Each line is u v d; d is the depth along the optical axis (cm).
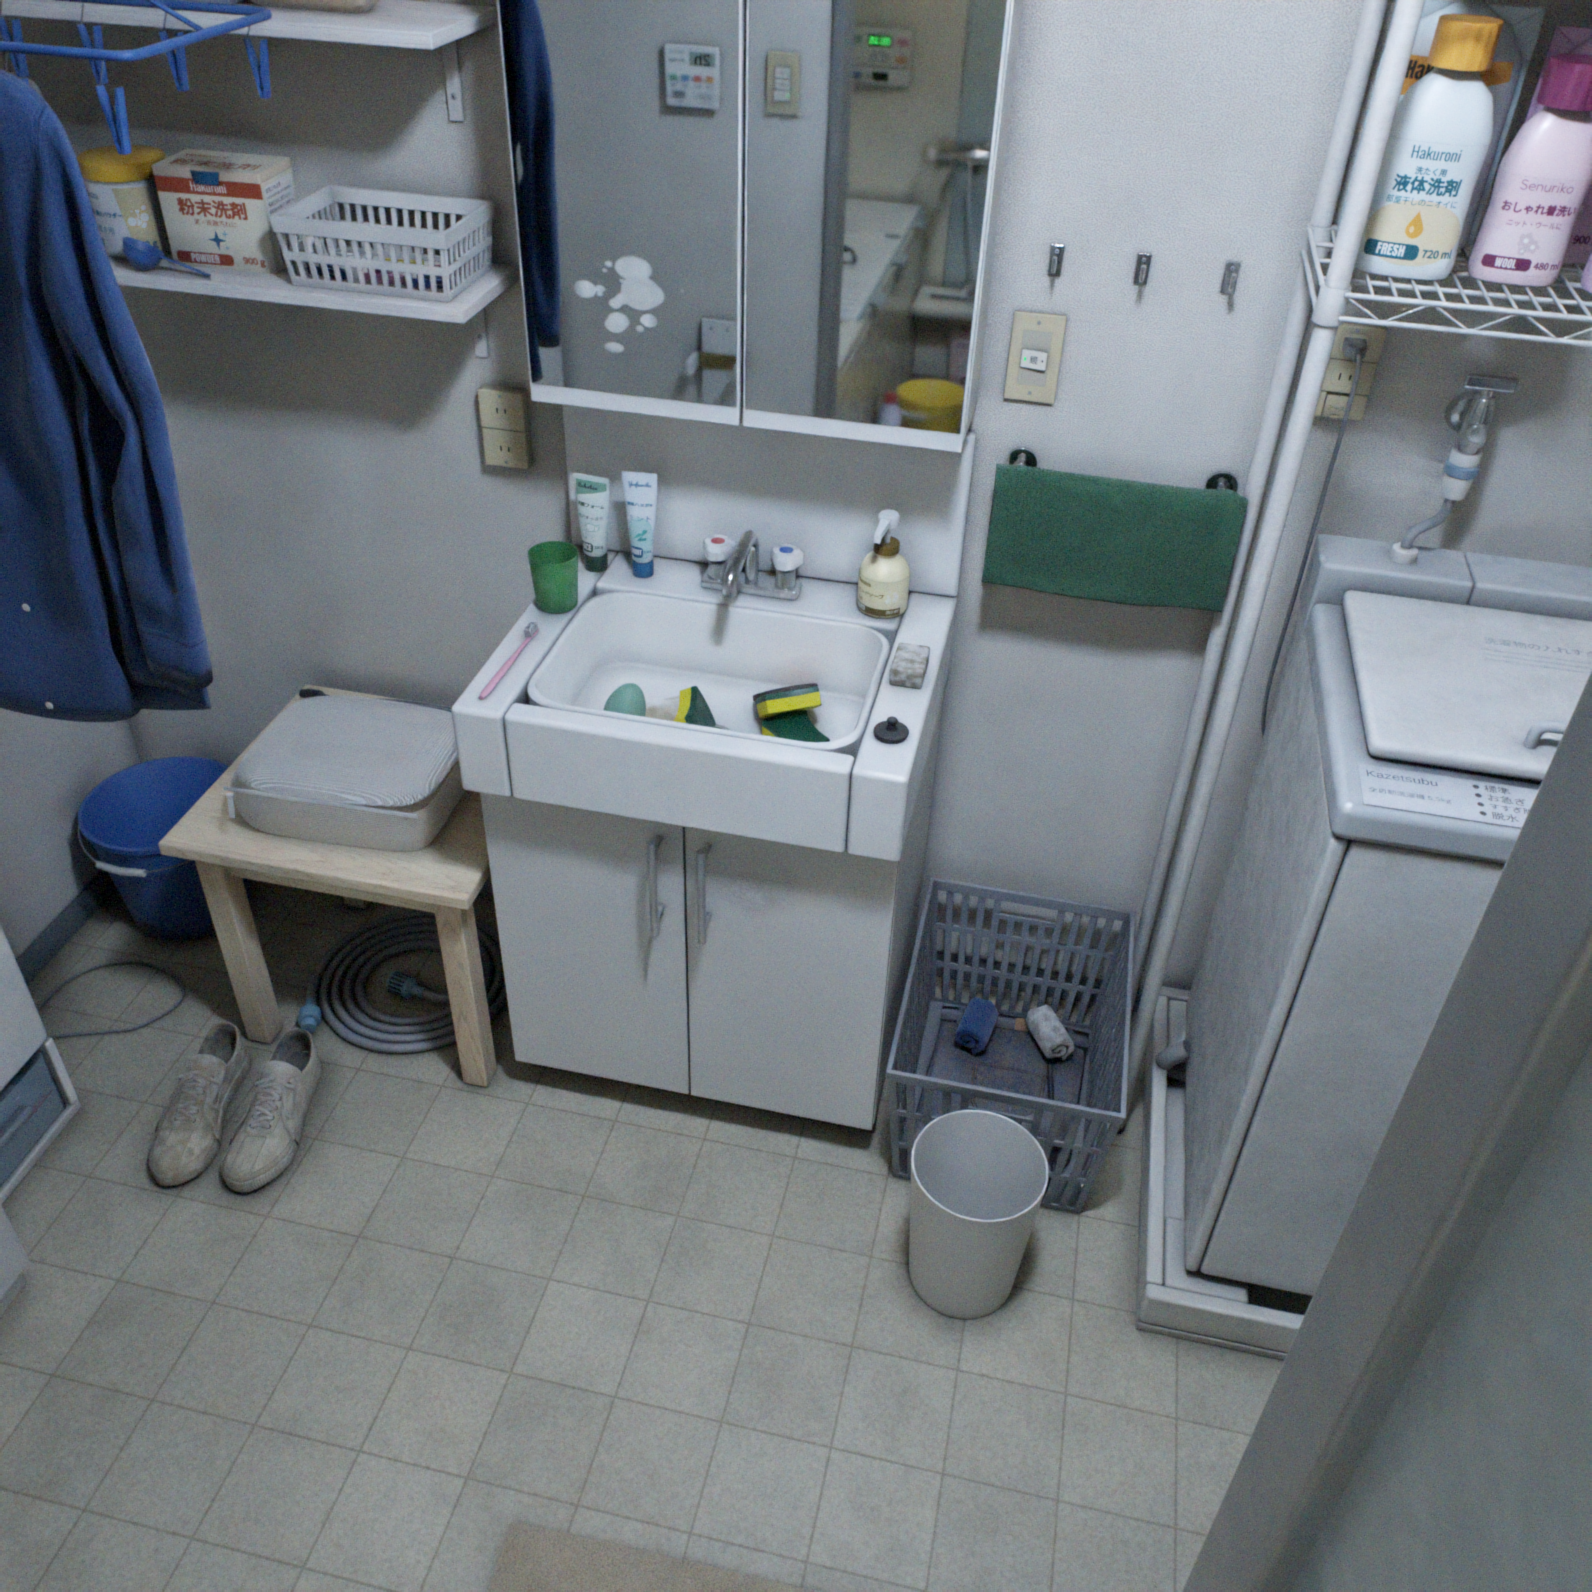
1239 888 206.3
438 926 214.3
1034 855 239.3
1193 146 170.0
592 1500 182.3
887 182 165.9
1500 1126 23.2
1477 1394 24.7
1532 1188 23.3
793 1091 220.6
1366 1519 29.2
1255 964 184.1
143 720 267.0
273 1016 241.0
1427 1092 25.8
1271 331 180.6
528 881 205.8
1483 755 152.2
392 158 192.4
